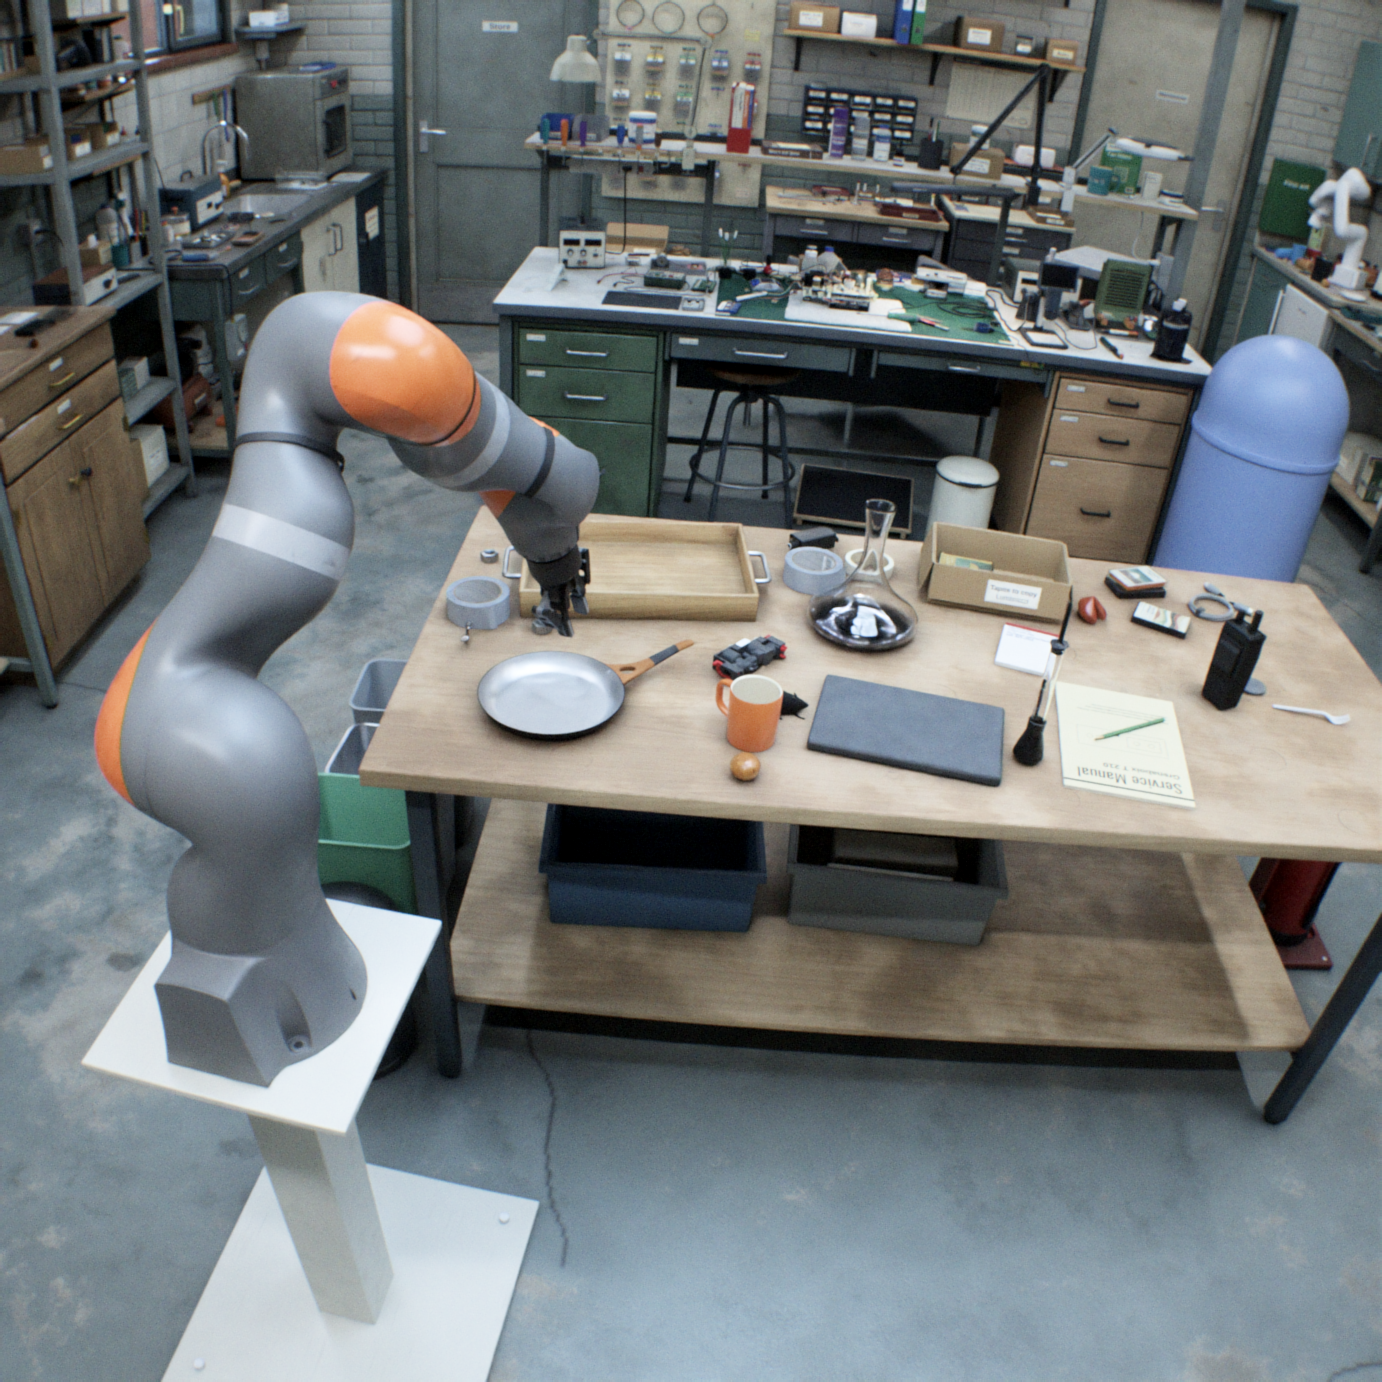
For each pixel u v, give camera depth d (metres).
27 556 2.858
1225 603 2.281
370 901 2.069
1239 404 3.176
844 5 4.907
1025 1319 1.832
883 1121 2.167
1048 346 3.498
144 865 2.571
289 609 1.091
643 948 2.221
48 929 2.378
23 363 2.701
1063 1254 1.939
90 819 2.680
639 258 4.025
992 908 2.212
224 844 1.067
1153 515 3.793
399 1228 1.891
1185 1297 1.865
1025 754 1.777
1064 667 2.041
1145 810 1.720
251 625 1.088
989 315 3.705
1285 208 5.187
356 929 1.421
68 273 3.091
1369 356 4.293
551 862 2.154
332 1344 1.702
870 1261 1.918
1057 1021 2.129
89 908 2.443
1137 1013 2.153
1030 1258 1.931
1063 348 3.501
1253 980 2.235
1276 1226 1.984
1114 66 5.045
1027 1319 1.832
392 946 1.403
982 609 2.183
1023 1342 1.796
